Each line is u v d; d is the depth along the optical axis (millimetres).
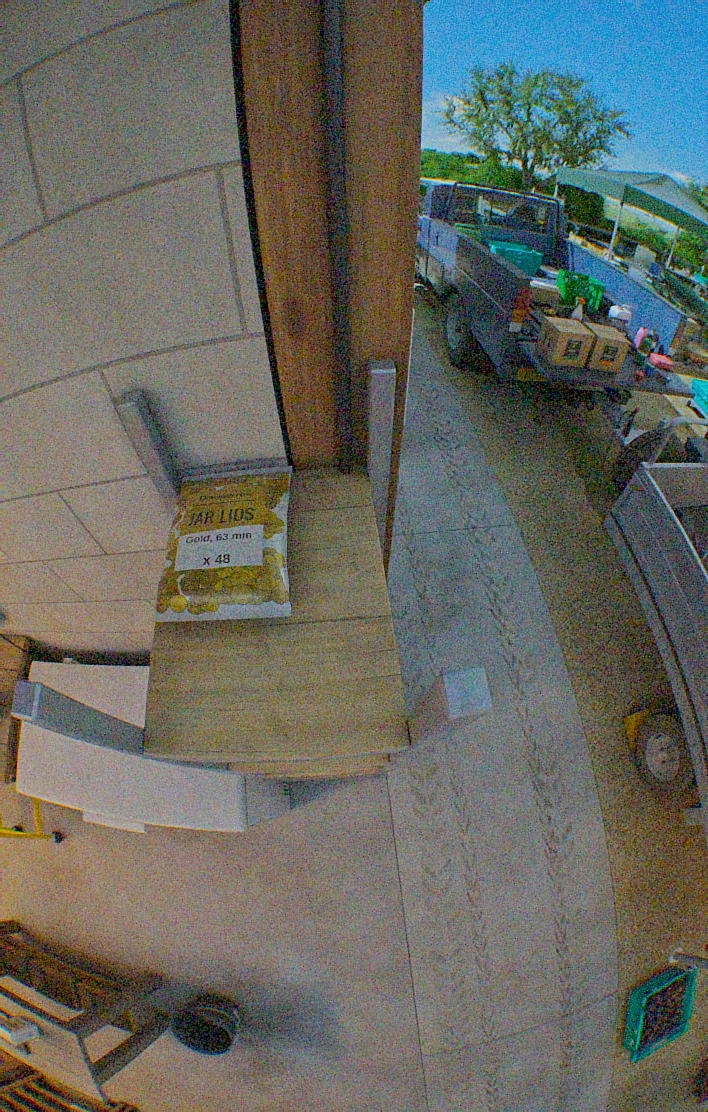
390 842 1443
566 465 2873
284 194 316
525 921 1116
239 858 1376
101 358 438
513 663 1961
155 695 431
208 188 297
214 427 571
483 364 3342
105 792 868
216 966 984
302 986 952
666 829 1260
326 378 523
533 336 2523
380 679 450
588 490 2711
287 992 922
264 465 649
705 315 4549
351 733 411
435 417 3205
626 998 617
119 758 941
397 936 1137
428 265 3851
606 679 1857
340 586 527
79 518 690
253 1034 716
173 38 133
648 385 2247
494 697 1856
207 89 199
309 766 678
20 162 186
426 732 313
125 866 1266
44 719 237
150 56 144
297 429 591
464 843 1416
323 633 487
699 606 1196
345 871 1357
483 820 1479
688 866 1071
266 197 316
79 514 680
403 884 1309
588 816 1412
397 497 2672
